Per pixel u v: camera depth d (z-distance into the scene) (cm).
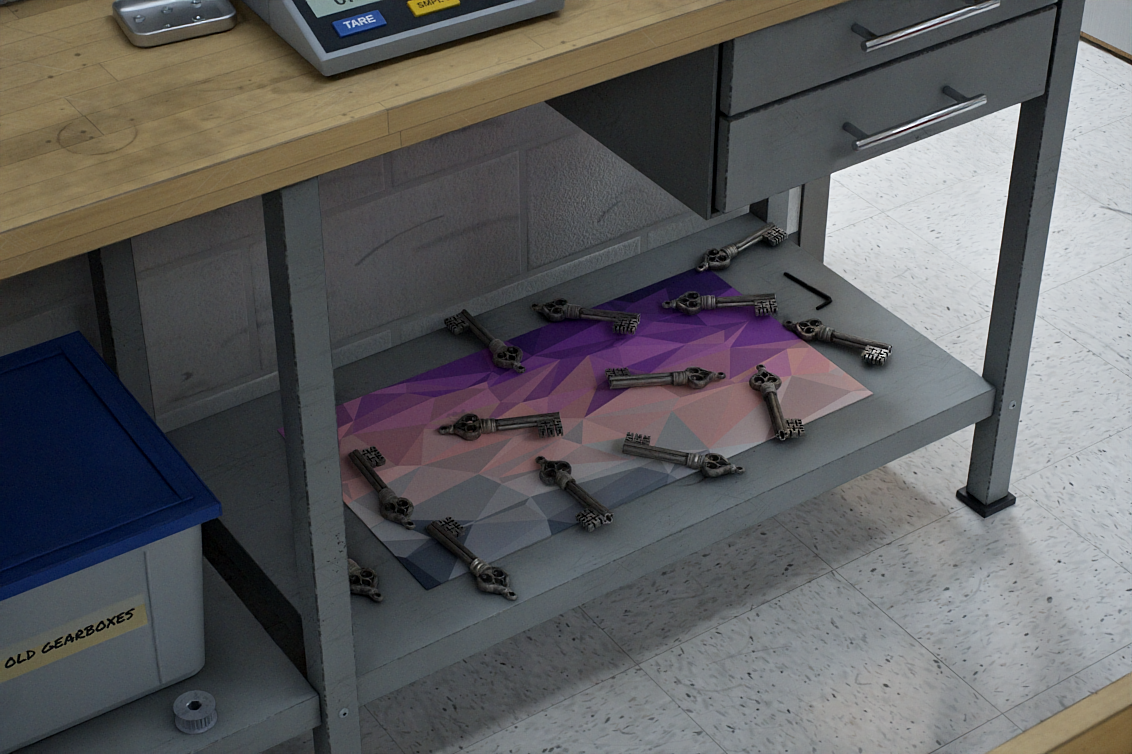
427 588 240.9
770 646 262.7
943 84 234.1
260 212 260.7
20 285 246.4
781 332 280.7
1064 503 284.5
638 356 276.4
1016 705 254.7
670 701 255.1
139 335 250.0
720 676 258.5
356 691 229.5
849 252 333.0
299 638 240.5
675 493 254.7
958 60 233.5
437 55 194.3
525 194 284.4
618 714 253.4
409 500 251.2
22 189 175.7
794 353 277.0
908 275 327.9
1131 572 273.6
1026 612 267.6
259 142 181.8
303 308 198.8
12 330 248.8
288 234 193.5
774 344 278.5
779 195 301.4
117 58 193.7
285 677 229.9
